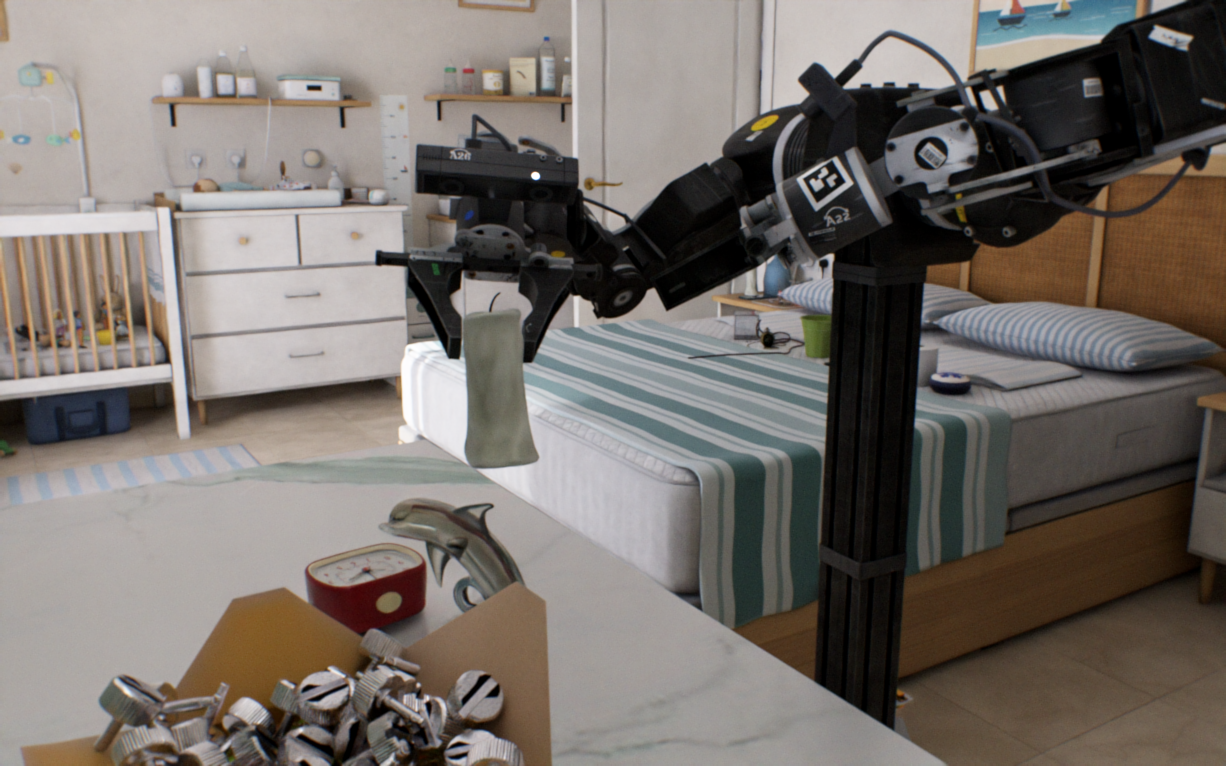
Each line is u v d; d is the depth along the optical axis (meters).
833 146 0.662
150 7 4.483
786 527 2.056
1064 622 2.681
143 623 0.956
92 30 4.384
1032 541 2.507
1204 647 2.552
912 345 0.995
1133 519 2.726
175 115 4.616
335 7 4.890
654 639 0.929
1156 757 2.096
